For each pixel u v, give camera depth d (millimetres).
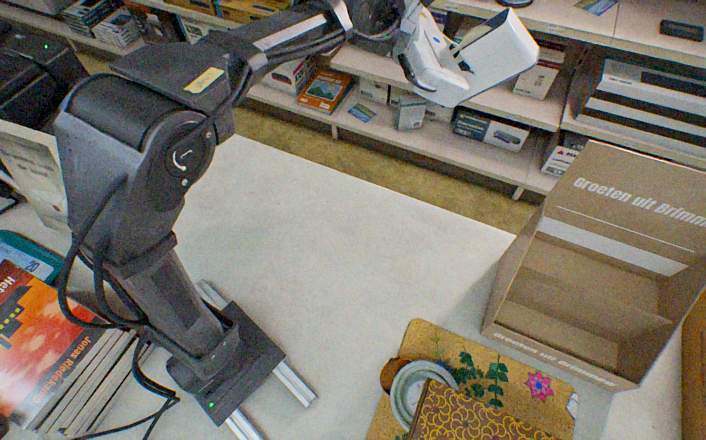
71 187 259
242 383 540
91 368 486
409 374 529
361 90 2127
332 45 364
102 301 302
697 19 1254
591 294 507
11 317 499
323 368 573
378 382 561
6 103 759
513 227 1871
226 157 803
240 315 593
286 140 2217
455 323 605
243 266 667
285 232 702
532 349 550
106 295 643
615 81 1321
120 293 377
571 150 1684
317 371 571
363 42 483
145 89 259
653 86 1303
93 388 504
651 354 496
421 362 527
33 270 664
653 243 486
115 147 233
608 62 1377
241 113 2346
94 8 2458
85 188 252
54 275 646
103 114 240
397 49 538
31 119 811
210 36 296
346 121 2067
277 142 2210
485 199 1964
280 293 639
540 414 532
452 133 2002
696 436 493
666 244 478
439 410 388
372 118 2073
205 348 403
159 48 280
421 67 468
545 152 1901
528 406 537
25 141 540
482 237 688
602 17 1271
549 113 1564
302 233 700
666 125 1354
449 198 1972
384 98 2096
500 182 1923
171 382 567
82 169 248
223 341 426
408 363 538
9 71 761
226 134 284
